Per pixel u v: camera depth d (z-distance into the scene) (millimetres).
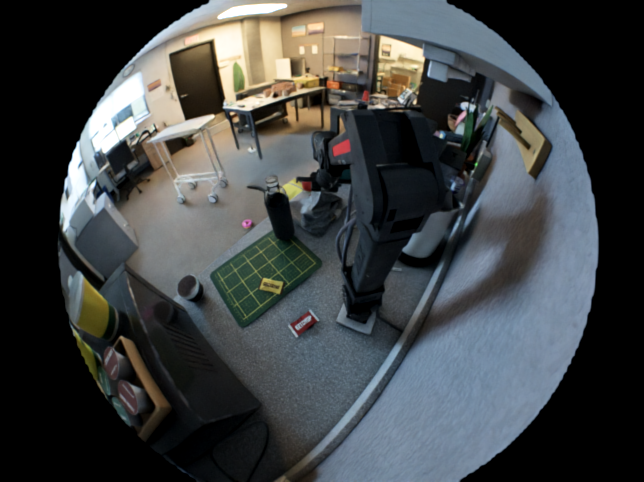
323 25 2684
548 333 66
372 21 181
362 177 182
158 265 1596
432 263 590
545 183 136
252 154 2760
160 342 223
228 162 2658
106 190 2082
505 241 212
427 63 2312
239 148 2922
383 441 163
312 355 439
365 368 419
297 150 2777
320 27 2754
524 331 94
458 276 360
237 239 1786
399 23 164
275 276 564
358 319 448
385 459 124
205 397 206
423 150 175
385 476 93
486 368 114
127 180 2687
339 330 477
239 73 3286
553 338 58
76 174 1070
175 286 1475
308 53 3458
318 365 425
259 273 569
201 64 2596
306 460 253
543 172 145
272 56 3635
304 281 559
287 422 340
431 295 444
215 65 2834
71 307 99
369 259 264
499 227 256
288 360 431
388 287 546
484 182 537
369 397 318
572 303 51
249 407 289
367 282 325
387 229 199
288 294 535
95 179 1592
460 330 211
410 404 190
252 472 238
